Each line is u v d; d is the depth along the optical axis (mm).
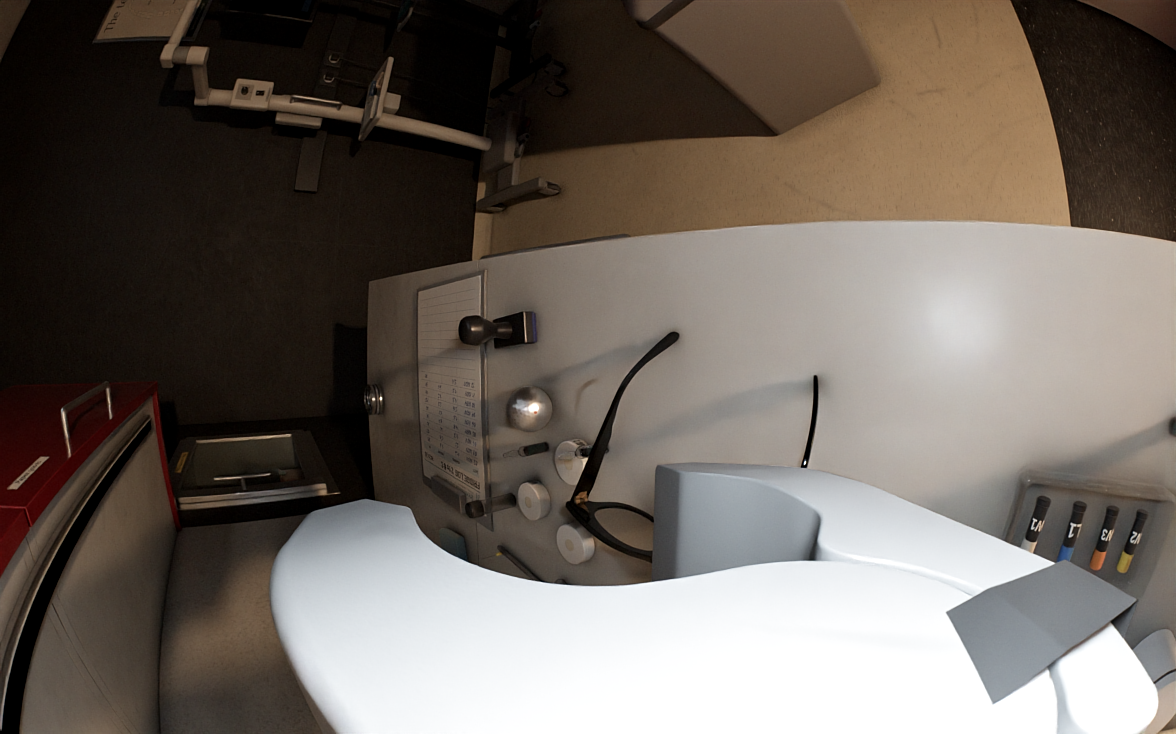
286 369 1570
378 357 841
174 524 567
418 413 660
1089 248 105
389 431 801
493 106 2129
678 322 299
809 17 623
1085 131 423
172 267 1154
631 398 333
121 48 679
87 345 873
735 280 265
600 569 362
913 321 185
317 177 1530
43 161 532
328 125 1515
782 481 74
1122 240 87
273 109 1147
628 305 333
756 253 253
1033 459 132
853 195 941
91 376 892
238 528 676
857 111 896
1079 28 318
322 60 1414
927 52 708
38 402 261
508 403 385
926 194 796
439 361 587
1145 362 79
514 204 2059
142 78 831
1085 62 350
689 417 294
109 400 365
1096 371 105
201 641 343
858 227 205
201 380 1291
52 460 165
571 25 1730
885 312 197
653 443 318
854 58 735
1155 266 70
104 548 231
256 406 1477
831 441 220
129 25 654
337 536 55
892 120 829
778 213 1105
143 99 872
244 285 1402
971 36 597
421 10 1432
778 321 245
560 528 380
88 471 237
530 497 413
